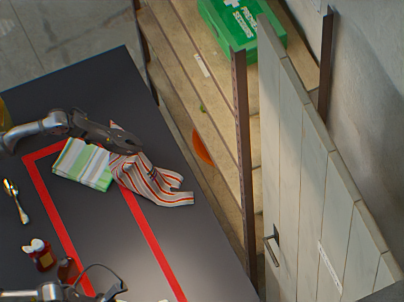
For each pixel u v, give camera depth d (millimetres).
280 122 2977
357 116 3310
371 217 2547
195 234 3965
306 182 2958
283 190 3306
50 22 5262
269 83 2919
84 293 3851
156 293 3865
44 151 4071
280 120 2967
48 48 5202
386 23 2761
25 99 4158
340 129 3534
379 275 2594
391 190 3316
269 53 2784
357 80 3164
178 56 3802
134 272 3893
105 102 4170
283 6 3528
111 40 5239
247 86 3164
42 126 3608
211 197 4770
